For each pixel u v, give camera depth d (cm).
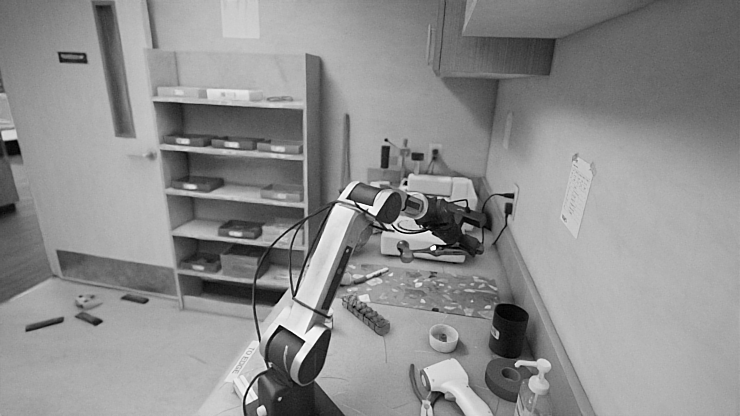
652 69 50.2
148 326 223.7
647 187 48.7
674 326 40.9
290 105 184.6
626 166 54.5
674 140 44.1
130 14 195.4
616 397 51.1
